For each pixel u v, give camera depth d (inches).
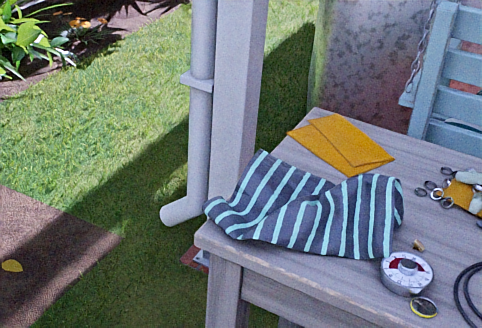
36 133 100.12
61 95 109.02
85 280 74.21
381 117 93.53
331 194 39.67
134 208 86.82
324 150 48.62
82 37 129.05
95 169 93.51
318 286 36.82
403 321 35.12
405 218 42.57
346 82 91.67
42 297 72.72
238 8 59.90
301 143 49.19
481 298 37.03
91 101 107.75
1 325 69.16
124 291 74.30
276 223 38.19
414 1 83.45
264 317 72.63
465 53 55.86
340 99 93.37
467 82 57.32
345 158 47.82
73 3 144.38
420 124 60.64
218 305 43.19
